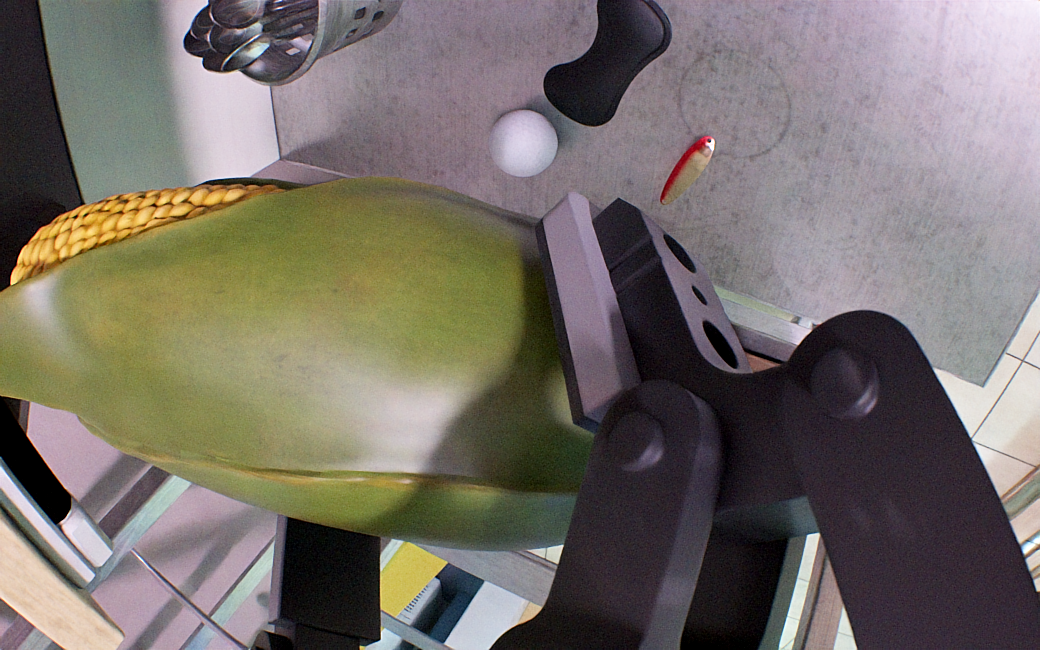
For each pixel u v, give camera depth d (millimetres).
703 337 62
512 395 82
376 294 80
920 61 243
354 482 80
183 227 80
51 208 302
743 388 52
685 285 69
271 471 80
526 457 83
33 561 138
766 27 277
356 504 84
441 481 80
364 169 471
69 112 293
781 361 604
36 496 147
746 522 51
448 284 83
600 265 73
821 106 288
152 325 76
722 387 54
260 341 77
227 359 77
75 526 163
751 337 606
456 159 425
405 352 80
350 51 406
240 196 89
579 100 350
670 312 63
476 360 81
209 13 284
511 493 81
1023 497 1288
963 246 287
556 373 83
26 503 140
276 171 565
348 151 467
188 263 78
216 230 81
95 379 81
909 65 248
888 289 329
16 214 280
